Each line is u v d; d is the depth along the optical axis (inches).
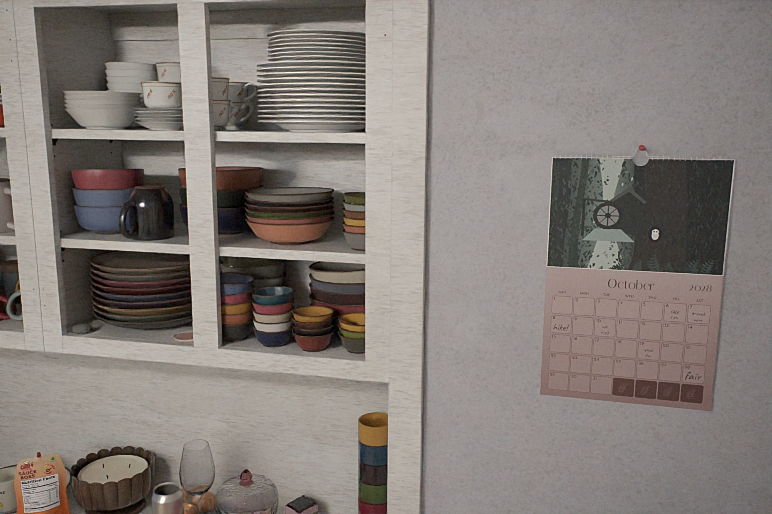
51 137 57.29
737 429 48.14
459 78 48.29
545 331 49.74
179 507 61.77
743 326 46.86
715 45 44.29
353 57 53.67
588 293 48.56
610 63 45.88
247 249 55.10
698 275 46.68
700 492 49.49
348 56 54.37
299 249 54.60
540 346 50.30
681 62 44.90
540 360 50.48
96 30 63.98
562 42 46.34
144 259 65.35
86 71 62.88
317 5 60.01
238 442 71.34
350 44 53.31
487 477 53.05
